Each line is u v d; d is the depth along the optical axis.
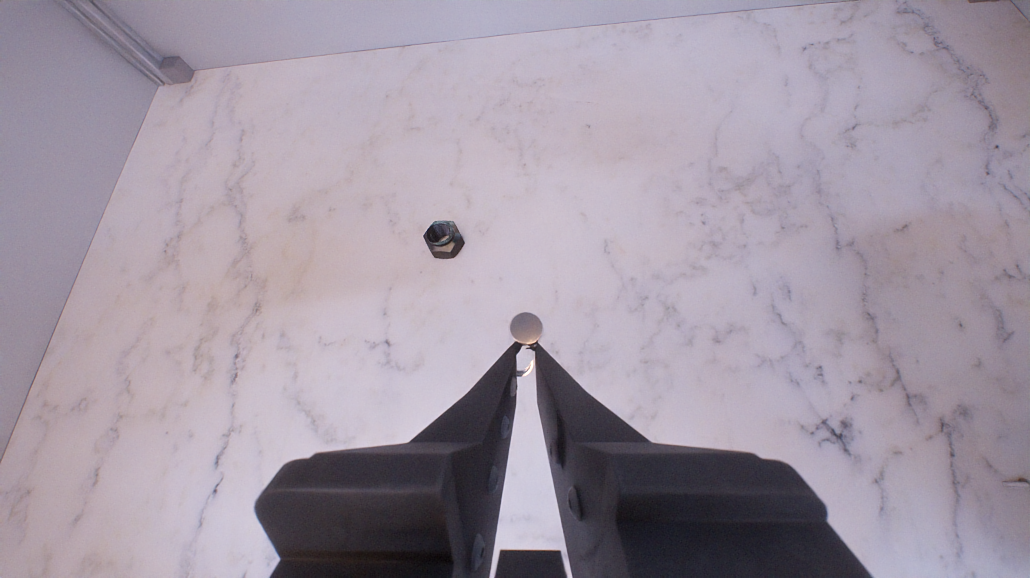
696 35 0.483
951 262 0.345
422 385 0.344
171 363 0.372
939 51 0.441
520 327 0.106
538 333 0.105
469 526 0.061
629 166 0.415
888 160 0.391
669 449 0.052
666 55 0.473
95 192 0.446
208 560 0.304
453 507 0.051
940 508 0.277
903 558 0.268
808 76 0.442
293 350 0.367
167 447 0.342
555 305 0.362
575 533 0.073
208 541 0.310
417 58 0.510
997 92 0.412
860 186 0.382
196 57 0.521
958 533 0.270
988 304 0.328
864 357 0.321
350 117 0.479
